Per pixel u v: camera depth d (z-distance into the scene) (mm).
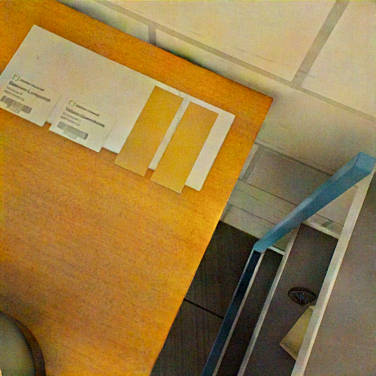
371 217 622
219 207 607
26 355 469
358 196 624
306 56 576
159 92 644
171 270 580
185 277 579
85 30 673
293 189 980
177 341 1392
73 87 640
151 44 674
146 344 554
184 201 607
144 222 596
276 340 907
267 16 541
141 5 630
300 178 913
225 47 630
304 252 959
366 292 593
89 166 615
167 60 666
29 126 627
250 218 1325
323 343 573
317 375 562
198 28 619
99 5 677
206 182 616
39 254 579
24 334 477
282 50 584
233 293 1440
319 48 553
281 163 887
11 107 626
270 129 782
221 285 1445
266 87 673
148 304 567
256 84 677
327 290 574
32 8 679
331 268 598
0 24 668
